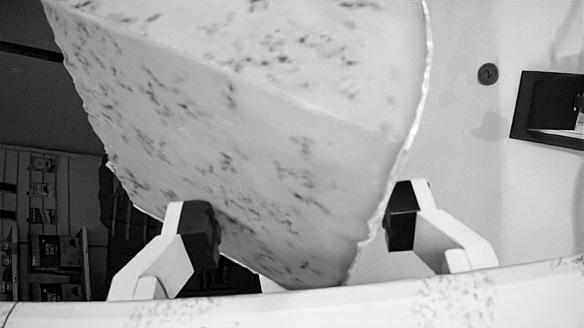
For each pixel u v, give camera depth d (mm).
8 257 2527
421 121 523
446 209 485
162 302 109
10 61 2413
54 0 106
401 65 96
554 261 105
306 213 121
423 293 102
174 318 104
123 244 2091
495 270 106
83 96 138
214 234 154
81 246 2851
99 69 119
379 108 89
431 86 517
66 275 2755
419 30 103
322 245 131
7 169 3051
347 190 104
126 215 2094
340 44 99
